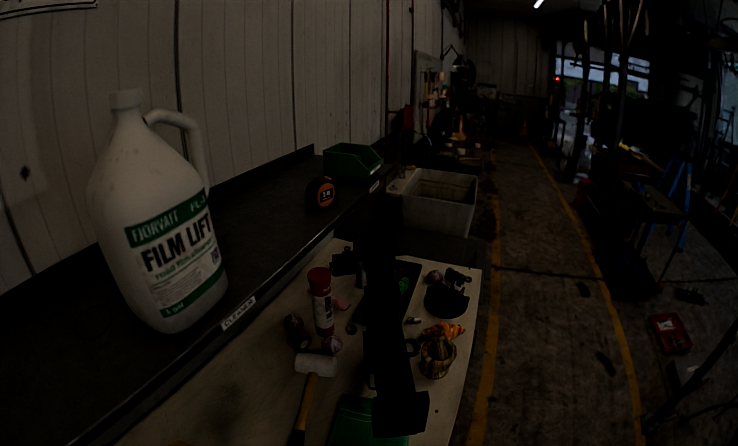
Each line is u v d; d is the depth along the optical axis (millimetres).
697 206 2606
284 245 476
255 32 673
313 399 511
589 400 868
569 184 4060
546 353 1315
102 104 345
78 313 226
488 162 5222
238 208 602
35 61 204
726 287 939
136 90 241
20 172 203
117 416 128
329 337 665
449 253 1447
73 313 221
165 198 246
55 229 267
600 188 2493
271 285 394
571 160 4645
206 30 530
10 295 149
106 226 200
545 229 2803
